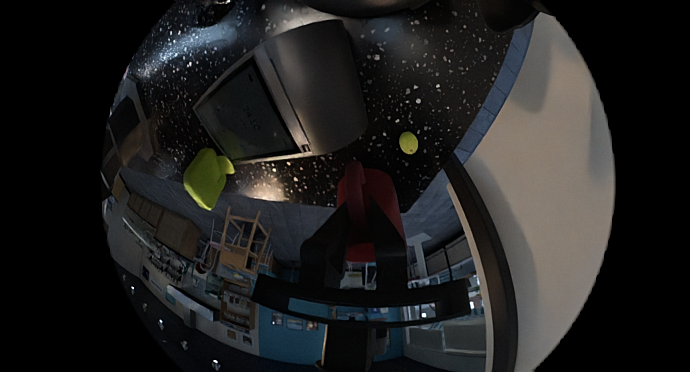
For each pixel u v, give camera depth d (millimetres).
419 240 2575
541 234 92
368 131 163
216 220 1976
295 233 2200
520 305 81
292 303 3444
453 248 2673
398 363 2265
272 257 3126
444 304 71
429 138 170
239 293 3067
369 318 3603
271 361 1841
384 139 171
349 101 95
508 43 66
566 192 63
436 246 3152
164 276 1732
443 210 1893
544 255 79
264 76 68
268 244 2639
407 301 72
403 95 133
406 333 3171
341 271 124
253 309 2831
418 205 1747
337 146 109
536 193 111
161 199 1532
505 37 62
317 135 100
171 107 90
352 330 67
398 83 124
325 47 65
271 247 2770
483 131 1000
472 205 198
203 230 2426
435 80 119
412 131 164
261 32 75
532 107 106
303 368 1917
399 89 128
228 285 3046
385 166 202
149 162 135
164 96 73
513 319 73
